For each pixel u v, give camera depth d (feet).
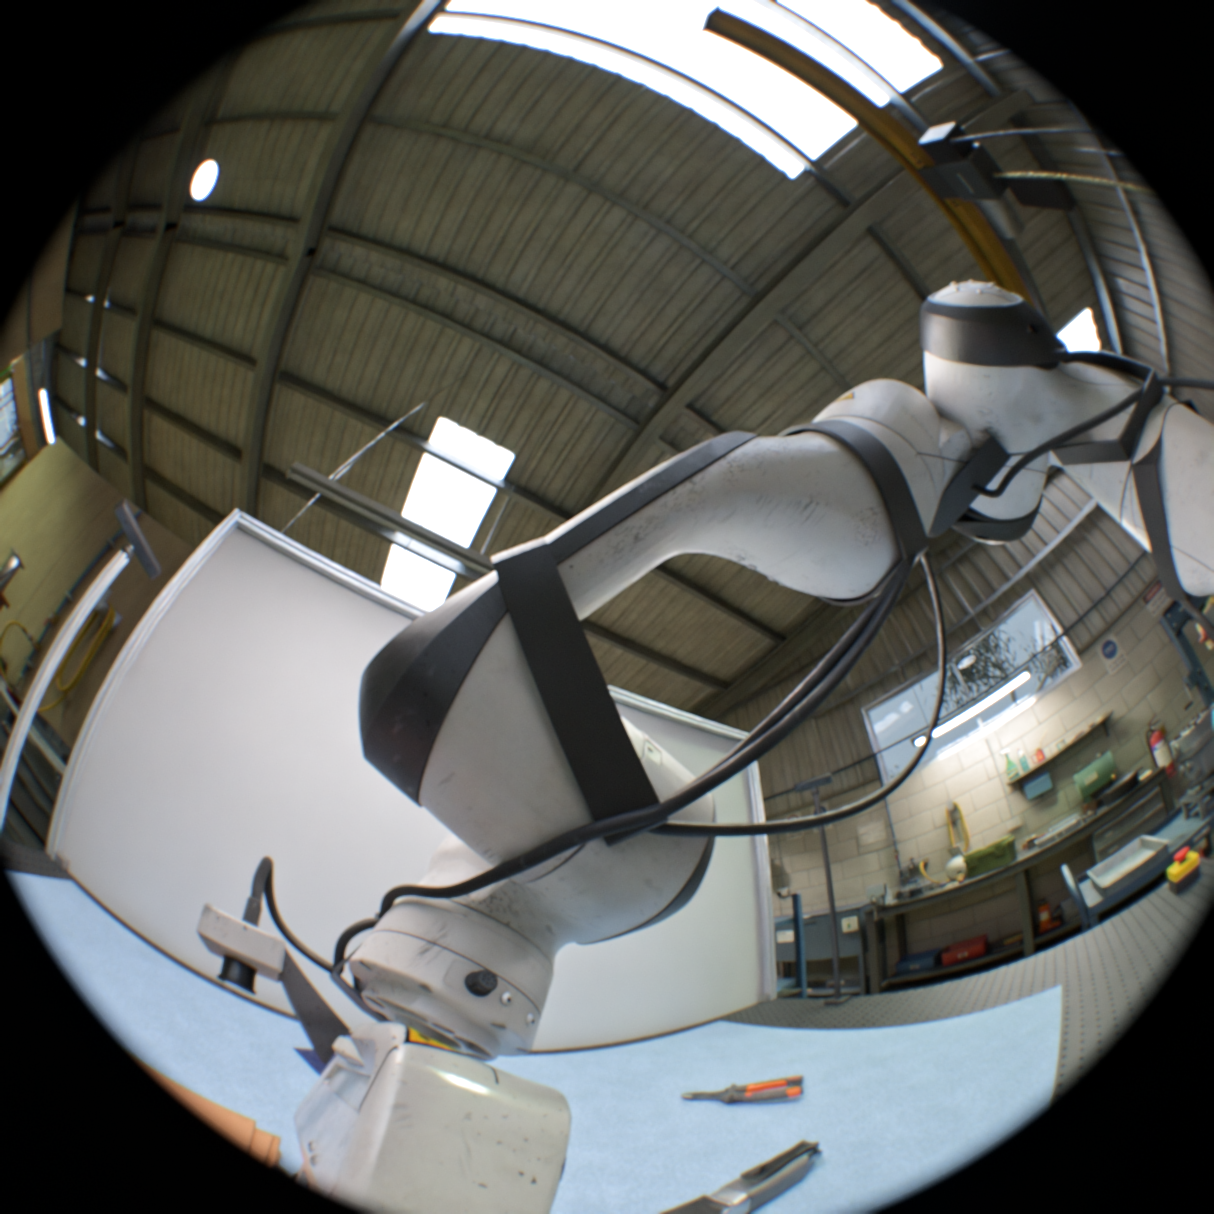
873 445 0.545
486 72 2.346
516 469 10.848
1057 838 3.012
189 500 9.121
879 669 11.150
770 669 15.397
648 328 8.133
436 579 12.974
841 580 0.611
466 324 8.028
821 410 9.083
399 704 0.382
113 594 2.175
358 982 0.278
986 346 0.413
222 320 5.789
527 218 5.920
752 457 0.559
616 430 10.320
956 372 0.521
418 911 0.368
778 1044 1.176
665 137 4.051
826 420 0.639
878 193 3.410
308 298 6.533
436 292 7.329
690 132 3.897
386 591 2.857
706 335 8.072
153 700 1.189
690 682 17.194
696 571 13.487
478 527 11.854
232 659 1.787
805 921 7.238
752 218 5.445
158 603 1.425
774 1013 1.791
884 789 0.530
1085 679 4.648
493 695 0.423
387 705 0.380
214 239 3.672
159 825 0.832
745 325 6.625
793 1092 0.541
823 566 0.595
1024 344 0.349
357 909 1.445
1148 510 0.218
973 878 4.284
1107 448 0.285
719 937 2.578
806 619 15.200
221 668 1.696
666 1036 1.613
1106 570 4.601
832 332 7.216
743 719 15.839
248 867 1.151
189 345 5.778
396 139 3.514
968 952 3.472
